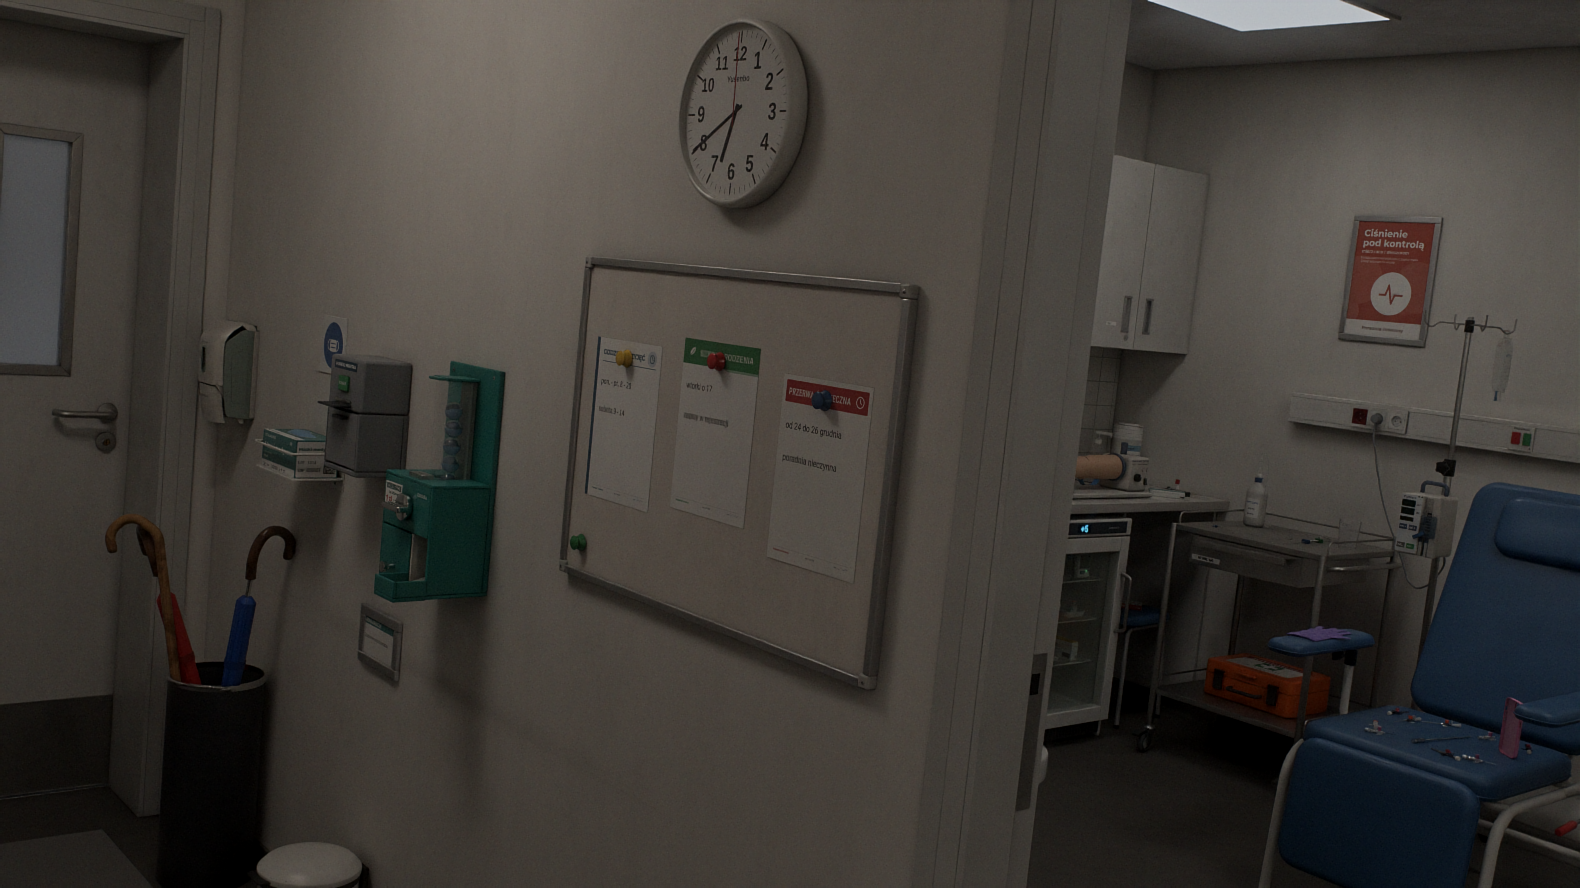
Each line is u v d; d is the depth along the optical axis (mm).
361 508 3302
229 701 3526
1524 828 4416
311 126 3538
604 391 2548
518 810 2771
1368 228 5509
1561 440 4938
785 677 2196
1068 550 5350
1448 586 4559
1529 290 5072
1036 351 1858
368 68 3304
